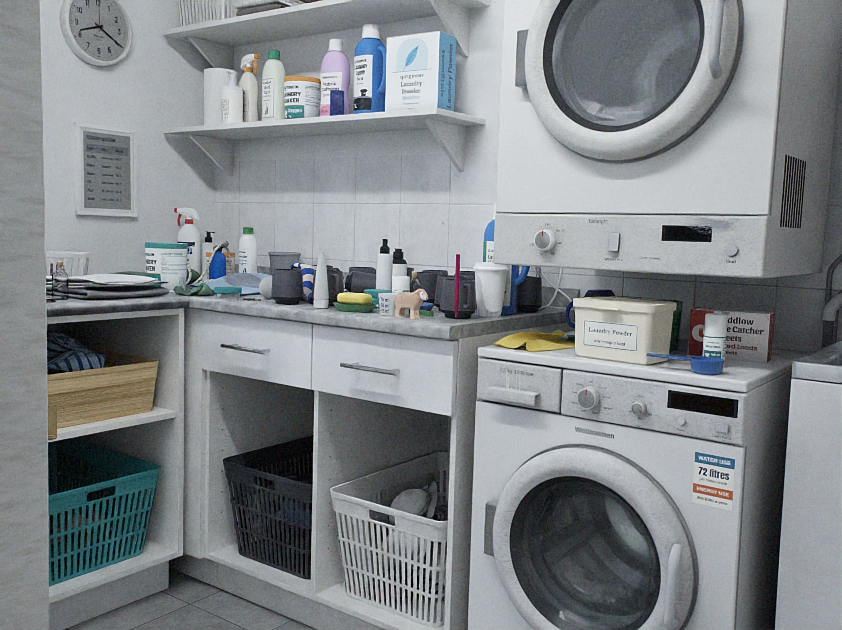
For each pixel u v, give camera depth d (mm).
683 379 1616
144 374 2392
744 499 1589
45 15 2719
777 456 1774
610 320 1739
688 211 1648
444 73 2450
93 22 2826
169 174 3140
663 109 1633
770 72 1544
